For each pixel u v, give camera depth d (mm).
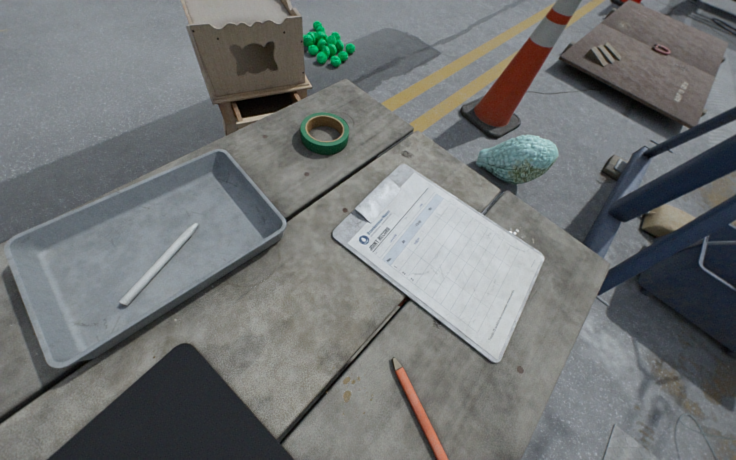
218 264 370
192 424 284
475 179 516
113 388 294
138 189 377
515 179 1511
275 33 744
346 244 409
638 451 1016
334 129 534
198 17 718
